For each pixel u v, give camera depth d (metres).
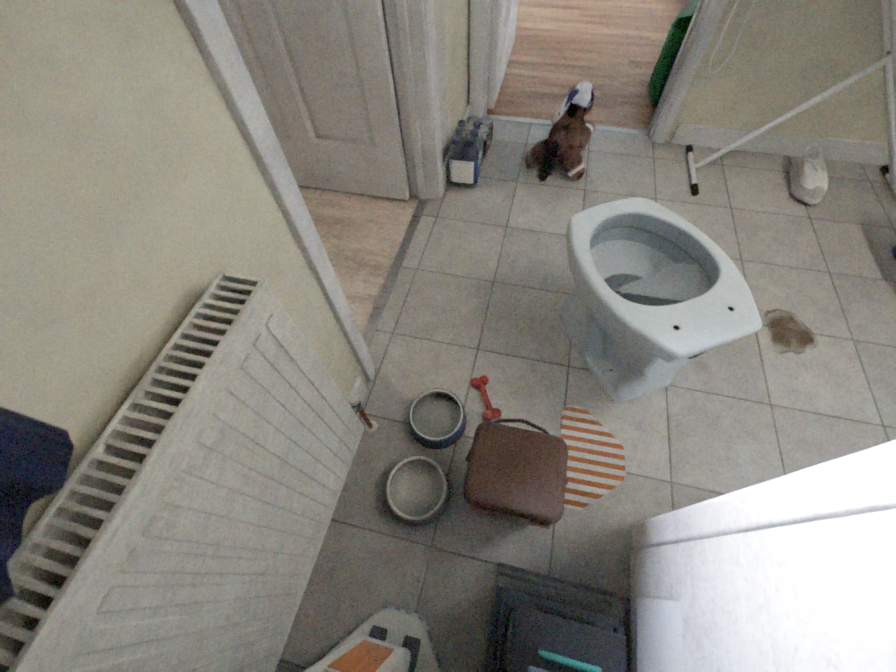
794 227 1.571
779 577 0.488
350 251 1.571
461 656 0.884
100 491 0.375
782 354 1.269
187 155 0.479
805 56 1.520
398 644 0.879
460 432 1.128
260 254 0.644
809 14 1.420
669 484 1.067
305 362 0.649
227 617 0.565
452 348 1.316
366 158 1.581
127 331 0.446
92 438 0.429
